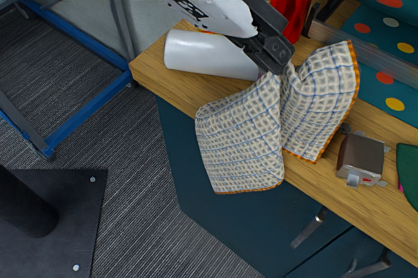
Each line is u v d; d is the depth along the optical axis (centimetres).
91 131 151.7
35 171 140.7
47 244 125.6
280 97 37.1
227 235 103.4
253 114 37.3
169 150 81.0
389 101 47.3
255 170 43.5
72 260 122.6
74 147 147.6
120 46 149.5
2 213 102.0
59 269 121.1
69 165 143.3
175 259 123.4
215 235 114.2
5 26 186.9
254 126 38.3
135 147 147.2
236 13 23.8
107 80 166.4
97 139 149.5
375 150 40.6
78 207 132.6
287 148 43.5
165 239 127.1
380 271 54.6
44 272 120.6
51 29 185.2
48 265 121.8
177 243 126.3
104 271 121.7
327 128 37.7
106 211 132.9
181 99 49.1
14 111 106.8
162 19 113.6
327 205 43.4
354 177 40.3
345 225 51.3
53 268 121.3
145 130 151.5
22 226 114.0
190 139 67.3
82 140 149.4
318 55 33.6
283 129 42.0
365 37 53.6
